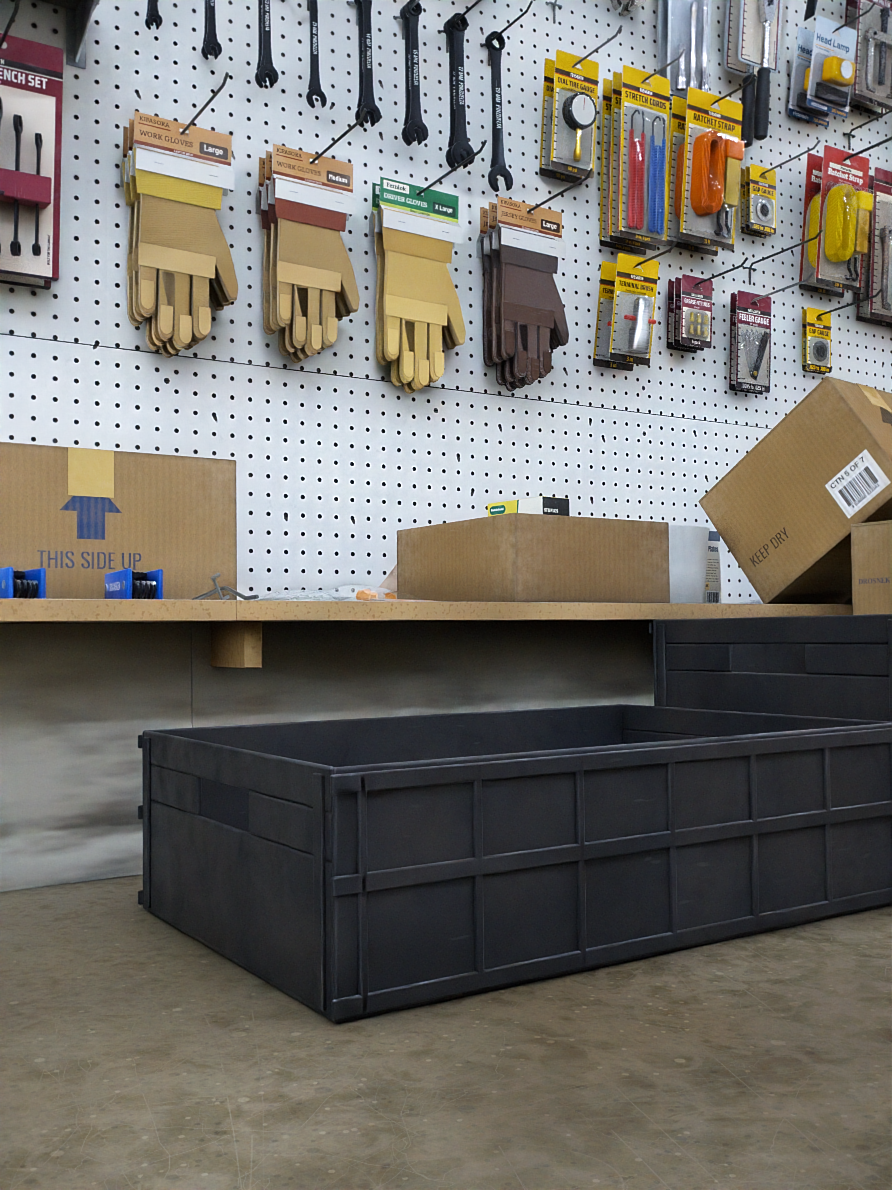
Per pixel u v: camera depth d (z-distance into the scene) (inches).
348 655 50.65
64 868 43.90
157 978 31.61
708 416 79.23
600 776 32.29
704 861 34.34
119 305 57.90
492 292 68.03
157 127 56.27
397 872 28.54
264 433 61.64
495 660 54.80
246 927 32.16
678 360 77.91
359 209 65.20
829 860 37.16
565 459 72.46
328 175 61.18
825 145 82.07
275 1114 22.52
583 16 74.74
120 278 57.78
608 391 74.53
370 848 28.28
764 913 35.55
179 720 46.49
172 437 58.93
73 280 56.53
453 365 68.22
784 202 84.06
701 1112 22.40
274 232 60.05
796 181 84.83
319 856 28.17
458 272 68.64
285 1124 22.06
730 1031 26.92
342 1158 20.60
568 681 57.09
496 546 51.80
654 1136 21.35
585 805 31.97
